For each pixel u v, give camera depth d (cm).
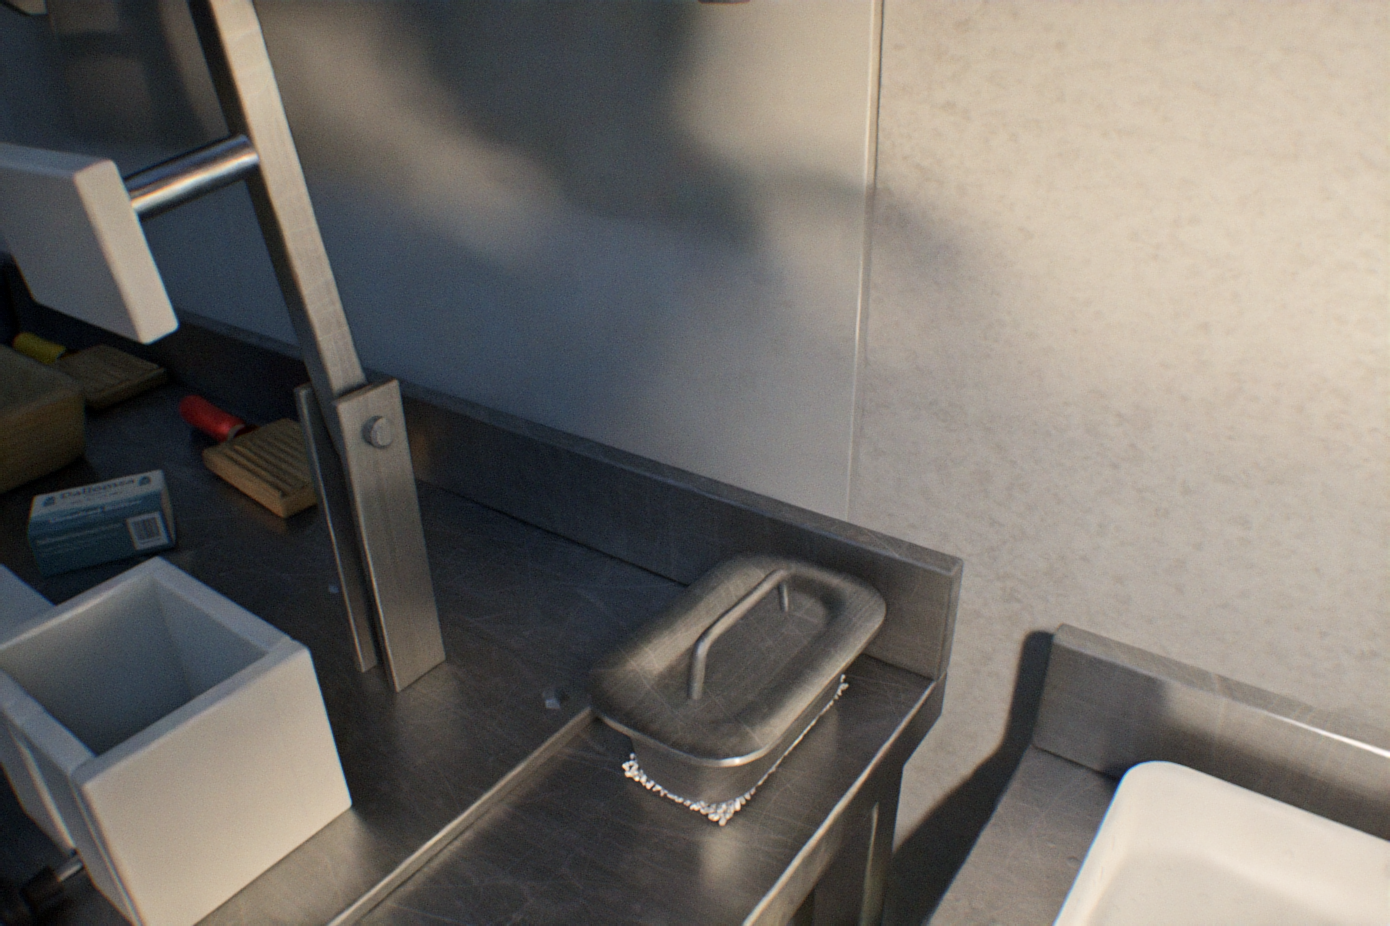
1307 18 41.5
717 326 68.3
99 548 73.1
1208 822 49.4
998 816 53.6
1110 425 54.8
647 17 61.5
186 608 50.2
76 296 39.3
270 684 44.6
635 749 52.5
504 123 72.1
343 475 55.4
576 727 57.0
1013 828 52.8
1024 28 48.9
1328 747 47.1
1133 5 45.5
